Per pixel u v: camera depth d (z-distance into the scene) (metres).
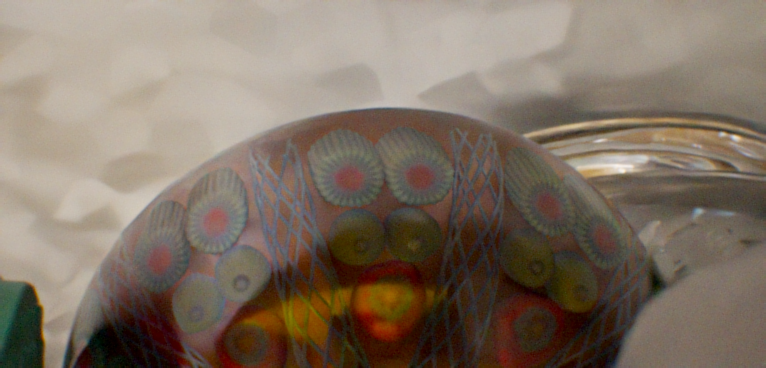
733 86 0.329
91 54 0.304
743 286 0.055
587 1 0.305
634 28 0.312
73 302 0.369
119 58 0.305
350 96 0.321
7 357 0.197
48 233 0.347
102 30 0.299
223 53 0.307
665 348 0.061
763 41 0.319
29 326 0.208
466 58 0.315
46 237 0.348
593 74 0.322
